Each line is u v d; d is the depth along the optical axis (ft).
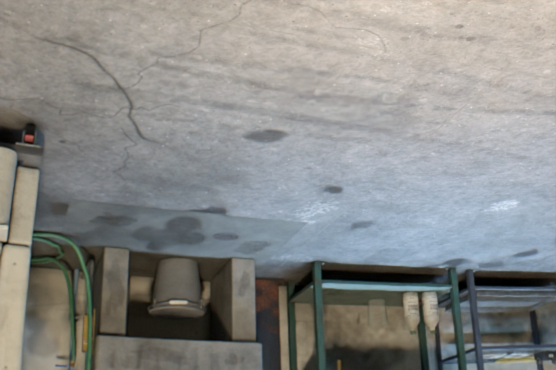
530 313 17.311
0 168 7.827
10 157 7.964
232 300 12.884
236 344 12.409
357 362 15.075
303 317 15.027
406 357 15.612
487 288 15.346
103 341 11.401
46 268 13.104
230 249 12.891
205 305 14.219
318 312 13.396
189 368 11.844
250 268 13.316
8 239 7.937
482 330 16.738
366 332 15.487
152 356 11.658
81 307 13.083
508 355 15.218
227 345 12.329
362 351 15.242
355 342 15.270
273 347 13.967
